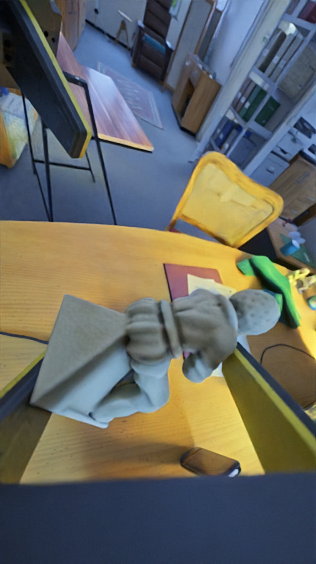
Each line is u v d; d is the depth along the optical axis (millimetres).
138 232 596
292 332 682
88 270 456
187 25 3422
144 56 4089
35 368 76
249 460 397
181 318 84
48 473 270
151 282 520
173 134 3240
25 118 1166
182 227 1987
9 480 56
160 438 349
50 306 380
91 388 83
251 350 553
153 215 1876
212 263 681
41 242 439
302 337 693
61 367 73
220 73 3100
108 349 80
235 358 82
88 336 83
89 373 78
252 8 2569
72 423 307
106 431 320
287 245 1274
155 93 3990
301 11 1559
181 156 2915
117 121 898
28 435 65
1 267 377
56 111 97
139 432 339
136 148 889
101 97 954
